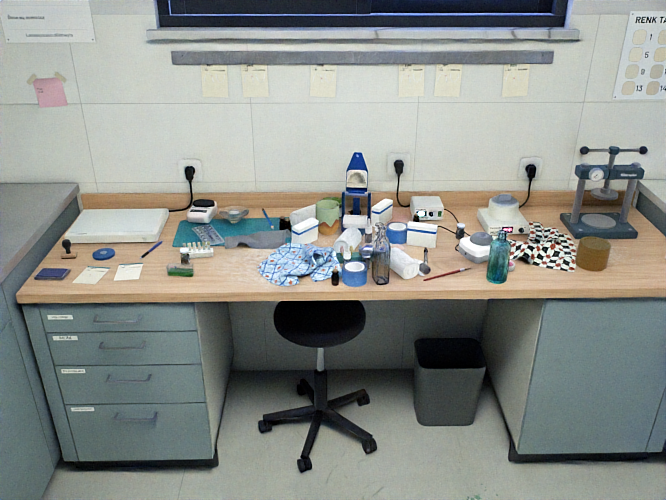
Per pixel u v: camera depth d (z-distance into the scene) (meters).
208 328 2.181
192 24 2.190
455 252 2.136
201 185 2.422
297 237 2.133
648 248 2.166
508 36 2.161
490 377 2.636
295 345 2.786
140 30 2.152
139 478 2.303
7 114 2.276
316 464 2.364
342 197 2.306
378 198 2.443
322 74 2.232
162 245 2.174
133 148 2.347
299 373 2.830
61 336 1.987
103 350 2.016
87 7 2.111
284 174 2.409
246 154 2.368
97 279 1.971
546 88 2.279
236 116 2.299
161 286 1.937
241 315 2.665
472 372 2.395
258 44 2.183
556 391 2.141
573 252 2.133
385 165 2.402
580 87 2.280
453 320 2.744
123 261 2.074
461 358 2.601
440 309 2.675
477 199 2.455
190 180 2.374
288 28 2.174
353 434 2.501
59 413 2.134
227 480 2.297
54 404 2.115
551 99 2.298
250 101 2.275
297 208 2.448
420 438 2.483
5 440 1.868
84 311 1.946
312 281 1.966
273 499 2.223
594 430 2.229
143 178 2.403
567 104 2.308
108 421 2.156
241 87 2.251
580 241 2.039
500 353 2.483
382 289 1.926
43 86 2.231
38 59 2.189
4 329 1.868
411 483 2.287
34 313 1.945
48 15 2.119
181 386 2.092
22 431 1.973
